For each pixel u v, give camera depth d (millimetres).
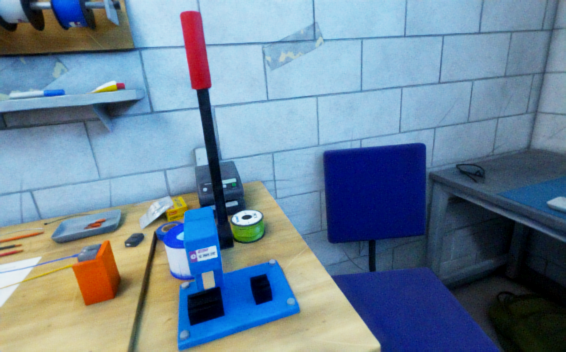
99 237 781
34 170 887
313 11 1024
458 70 1282
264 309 481
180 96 958
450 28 1210
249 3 946
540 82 1461
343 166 1129
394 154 1129
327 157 1123
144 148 967
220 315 471
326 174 1138
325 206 1259
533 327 1236
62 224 832
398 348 872
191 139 1006
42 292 557
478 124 1408
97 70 867
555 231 908
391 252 1461
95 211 948
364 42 1108
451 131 1366
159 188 1018
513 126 1487
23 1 665
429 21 1170
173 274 600
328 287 537
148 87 924
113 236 781
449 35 1226
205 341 442
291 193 1189
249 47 983
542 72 1456
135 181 987
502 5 1261
